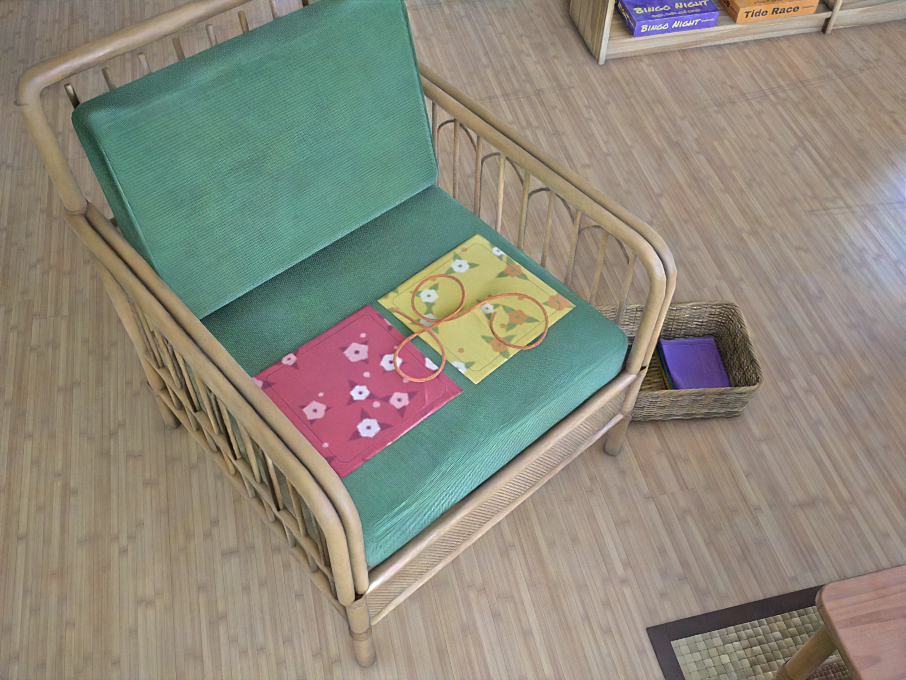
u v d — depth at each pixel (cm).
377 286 158.7
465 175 240.4
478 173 170.0
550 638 161.5
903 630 118.7
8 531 173.0
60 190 138.4
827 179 241.8
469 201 234.0
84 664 157.3
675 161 245.5
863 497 180.7
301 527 138.1
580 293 214.3
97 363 198.8
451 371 147.2
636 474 183.2
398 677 156.7
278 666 157.6
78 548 171.0
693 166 244.3
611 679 157.1
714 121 256.9
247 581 167.4
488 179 239.6
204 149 138.5
